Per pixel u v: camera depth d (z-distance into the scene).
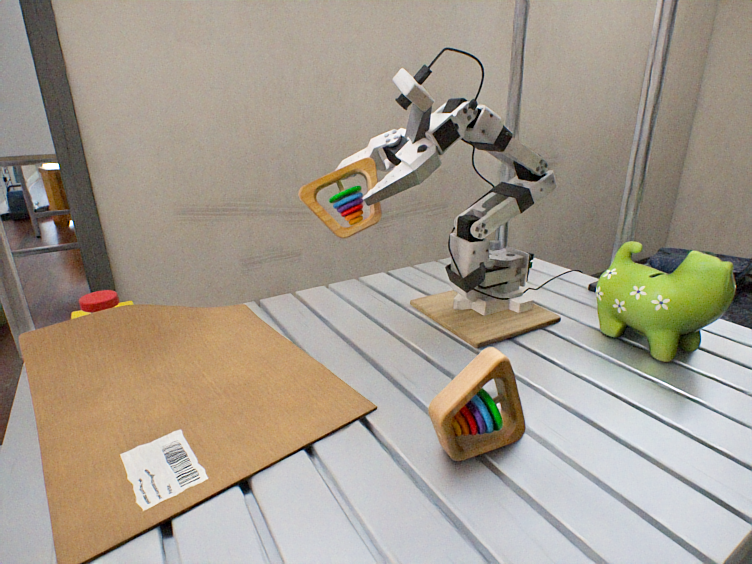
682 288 0.496
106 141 1.146
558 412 0.433
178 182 1.268
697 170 2.697
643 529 0.309
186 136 1.243
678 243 2.873
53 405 0.432
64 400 0.439
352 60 1.431
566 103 2.022
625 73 2.184
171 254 1.316
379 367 0.520
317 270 1.596
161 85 1.174
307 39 1.337
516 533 0.308
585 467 0.366
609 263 2.631
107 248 1.222
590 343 0.561
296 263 1.543
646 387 0.470
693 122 2.664
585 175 2.255
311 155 1.455
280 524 0.317
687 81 2.501
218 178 1.322
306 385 0.473
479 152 1.833
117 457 0.372
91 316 0.488
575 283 0.760
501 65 1.758
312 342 0.569
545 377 0.490
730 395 0.455
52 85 1.045
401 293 0.720
